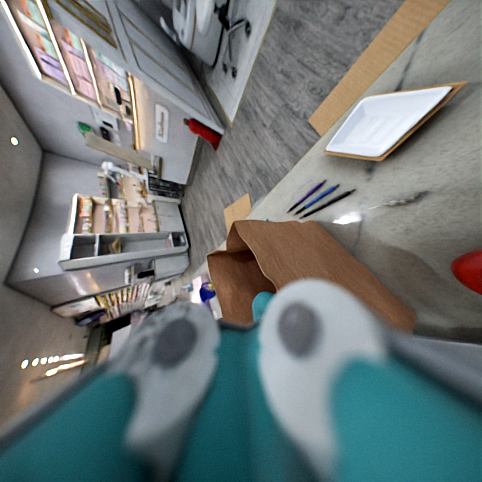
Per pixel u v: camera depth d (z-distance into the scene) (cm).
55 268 271.8
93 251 302.9
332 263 30.8
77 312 451.2
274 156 143.3
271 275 18.7
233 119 196.1
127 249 329.2
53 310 373.7
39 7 254.9
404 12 90.3
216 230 250.2
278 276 19.5
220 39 212.6
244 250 41.2
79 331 590.1
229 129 204.6
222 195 227.6
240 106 184.5
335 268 30.1
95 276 320.4
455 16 31.6
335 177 40.8
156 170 297.9
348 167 39.0
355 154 35.4
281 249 24.3
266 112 152.2
